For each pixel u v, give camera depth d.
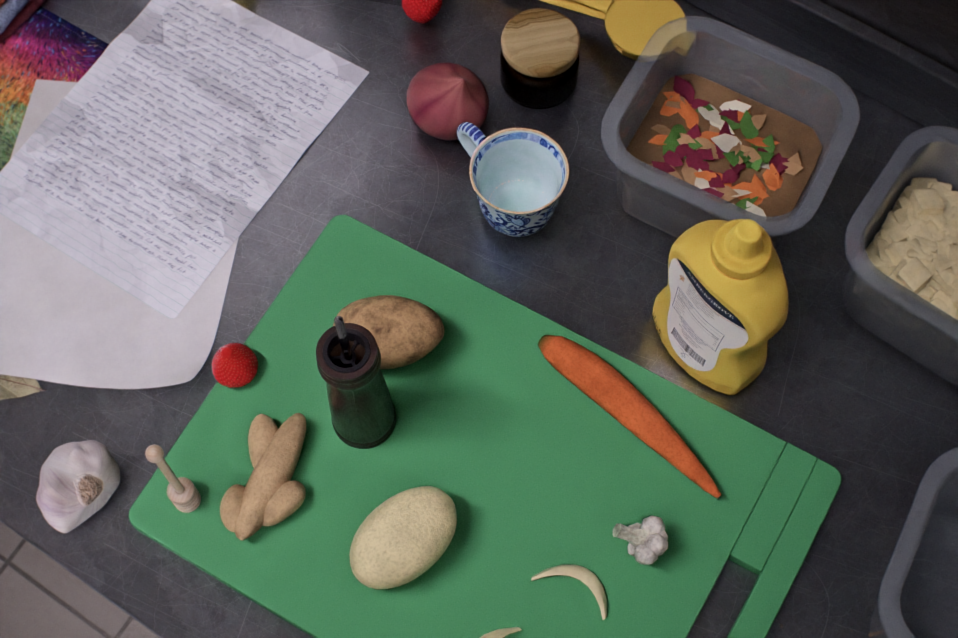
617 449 0.980
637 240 1.065
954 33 1.018
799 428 0.999
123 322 1.037
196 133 1.107
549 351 0.994
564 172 1.014
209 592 0.951
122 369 1.021
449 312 1.026
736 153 1.040
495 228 1.047
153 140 1.104
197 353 1.023
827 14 1.071
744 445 0.980
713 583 0.938
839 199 1.080
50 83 1.131
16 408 1.009
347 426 0.943
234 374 0.979
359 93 1.124
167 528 0.957
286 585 0.940
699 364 0.988
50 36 1.152
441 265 1.042
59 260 1.060
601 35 1.147
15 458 0.993
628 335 1.031
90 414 1.007
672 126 1.054
